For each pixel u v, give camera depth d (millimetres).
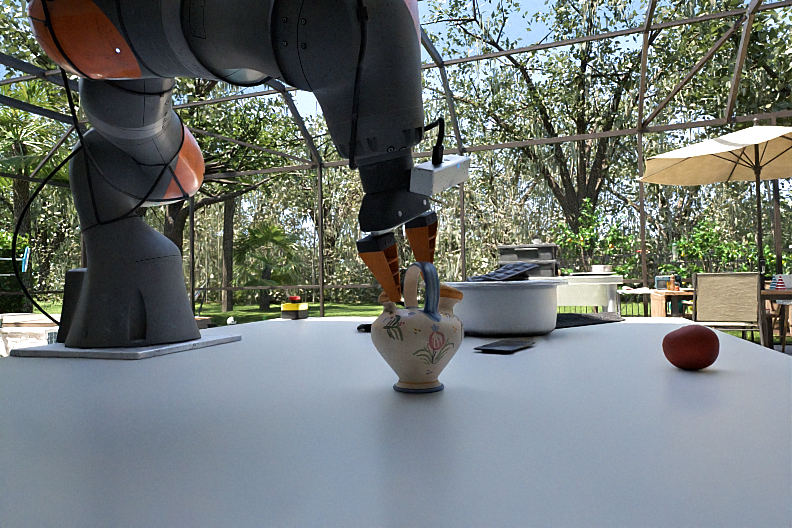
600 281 2713
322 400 549
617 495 296
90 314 982
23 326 7272
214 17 532
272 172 9538
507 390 580
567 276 3018
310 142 8876
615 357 807
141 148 925
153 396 590
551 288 1125
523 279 1186
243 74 598
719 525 260
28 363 884
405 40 501
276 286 9433
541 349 914
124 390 629
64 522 279
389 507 285
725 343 954
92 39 627
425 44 6569
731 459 353
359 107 511
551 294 1125
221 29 526
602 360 780
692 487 307
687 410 482
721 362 746
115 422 481
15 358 954
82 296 1017
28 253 9777
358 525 265
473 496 298
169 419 486
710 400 519
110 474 347
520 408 498
